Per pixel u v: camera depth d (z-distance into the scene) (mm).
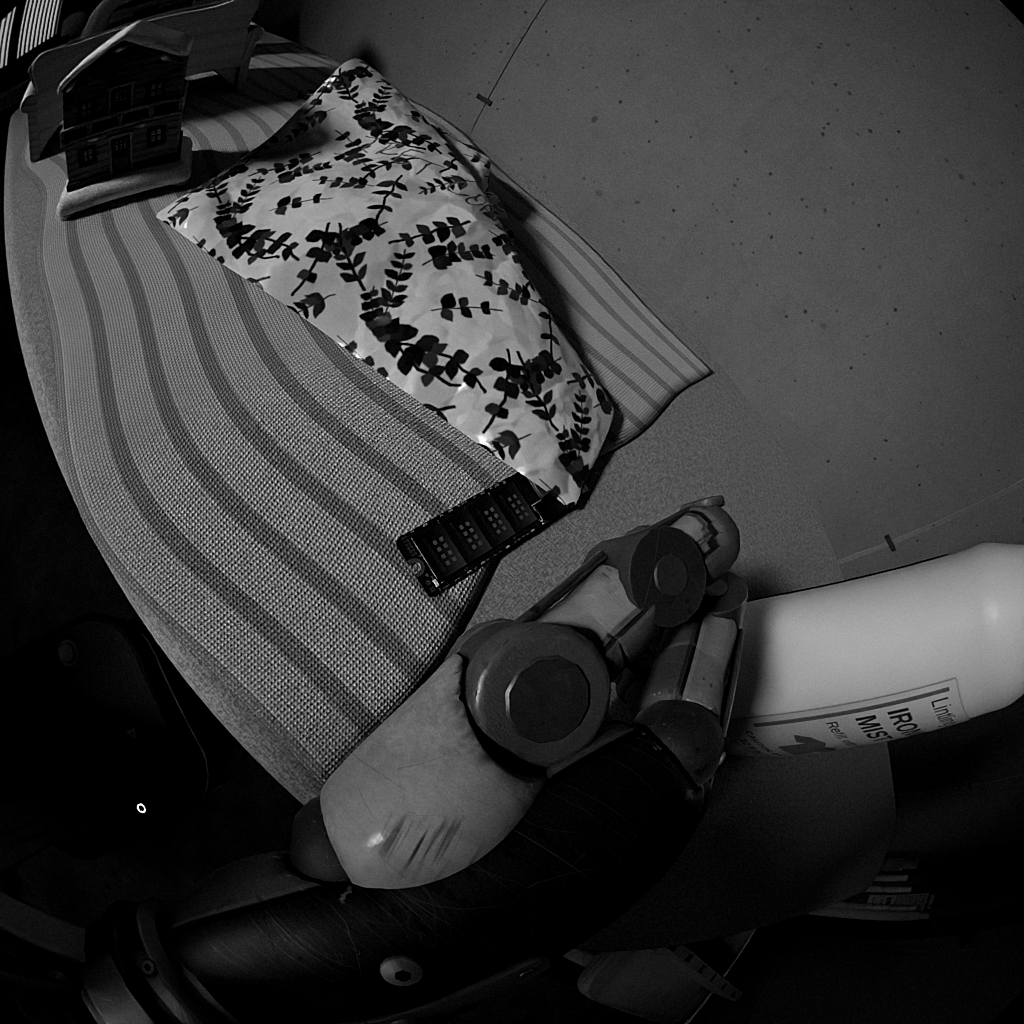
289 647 130
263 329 164
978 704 82
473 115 351
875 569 381
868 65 127
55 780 355
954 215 161
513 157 367
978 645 79
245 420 149
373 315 178
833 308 283
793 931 861
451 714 60
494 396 187
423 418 182
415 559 158
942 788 425
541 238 270
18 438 678
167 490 127
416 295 182
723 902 155
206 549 128
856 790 229
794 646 140
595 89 275
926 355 244
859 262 244
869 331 271
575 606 75
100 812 406
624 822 54
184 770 521
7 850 145
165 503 125
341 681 133
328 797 55
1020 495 221
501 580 172
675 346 287
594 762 61
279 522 143
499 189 276
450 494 175
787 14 134
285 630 131
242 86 213
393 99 189
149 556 117
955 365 228
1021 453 207
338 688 132
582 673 65
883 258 228
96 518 111
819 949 744
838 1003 461
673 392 264
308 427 159
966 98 83
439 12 268
